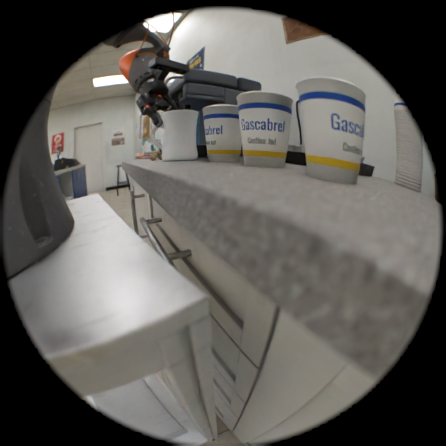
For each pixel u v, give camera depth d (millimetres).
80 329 77
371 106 406
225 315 223
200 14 1030
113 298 107
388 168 431
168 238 408
